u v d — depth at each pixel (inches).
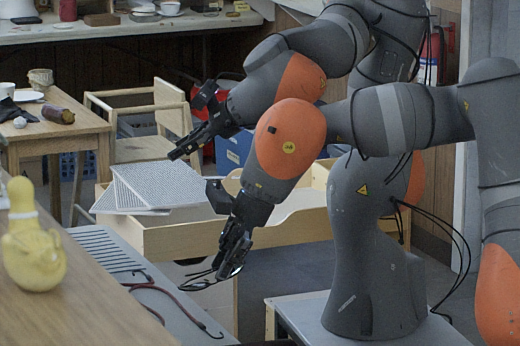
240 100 118.60
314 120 105.88
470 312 208.66
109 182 195.90
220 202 106.23
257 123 108.26
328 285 218.90
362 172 131.90
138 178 192.72
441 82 215.48
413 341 135.26
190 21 270.04
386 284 135.14
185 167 198.06
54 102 209.17
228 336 123.05
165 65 285.65
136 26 265.56
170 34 270.97
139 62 300.34
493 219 104.31
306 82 116.83
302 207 196.62
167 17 273.65
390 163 132.78
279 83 116.69
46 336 44.62
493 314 101.13
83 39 263.80
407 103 105.79
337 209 133.16
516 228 102.81
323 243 237.81
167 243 178.42
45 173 271.93
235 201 108.60
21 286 48.24
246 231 108.57
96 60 296.11
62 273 47.95
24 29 259.72
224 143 270.15
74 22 267.95
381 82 129.35
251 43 286.67
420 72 216.66
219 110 120.09
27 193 49.11
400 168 130.01
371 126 105.89
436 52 214.73
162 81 219.81
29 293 48.18
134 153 215.72
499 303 101.01
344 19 122.98
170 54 302.87
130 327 45.40
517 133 103.84
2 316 46.17
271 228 183.71
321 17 123.41
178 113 214.94
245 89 118.50
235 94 119.05
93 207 183.47
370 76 129.50
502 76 103.44
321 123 106.20
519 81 104.25
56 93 214.77
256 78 117.53
